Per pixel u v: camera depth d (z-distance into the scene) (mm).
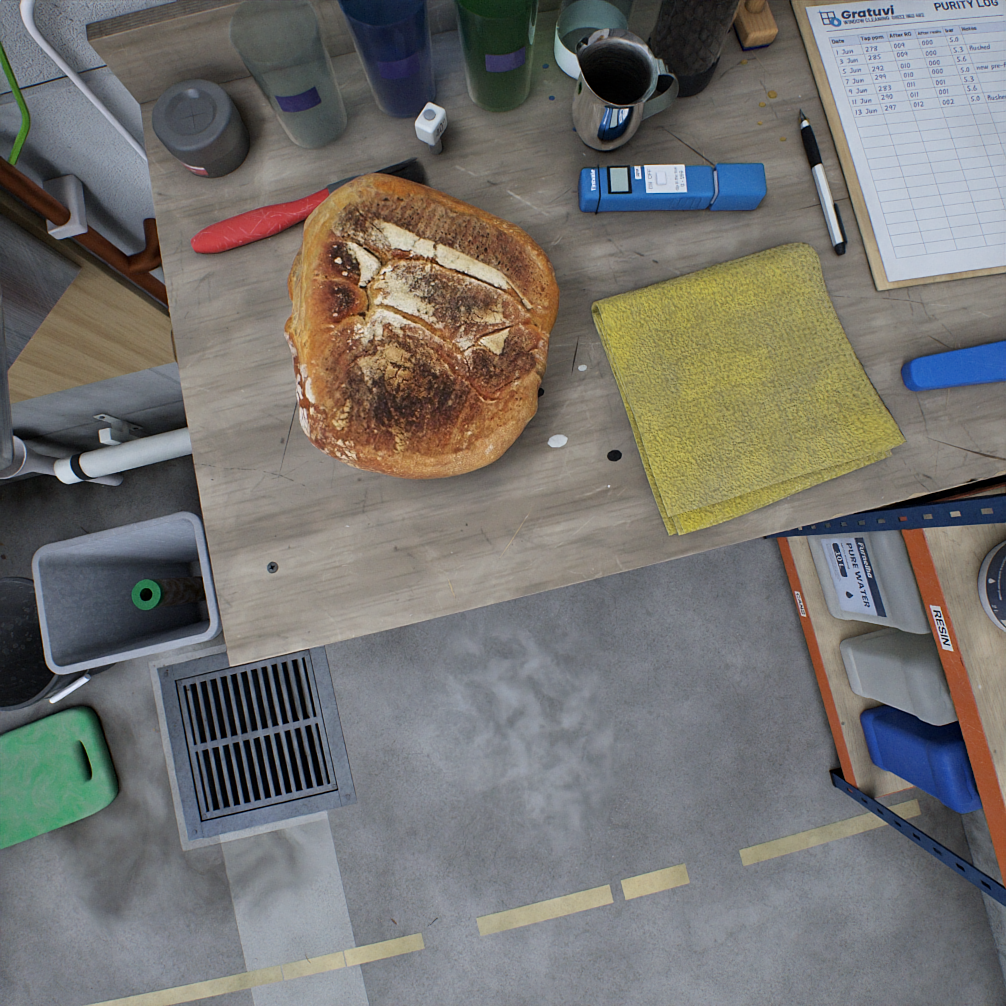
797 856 1188
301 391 304
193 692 1241
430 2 416
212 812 1202
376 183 288
